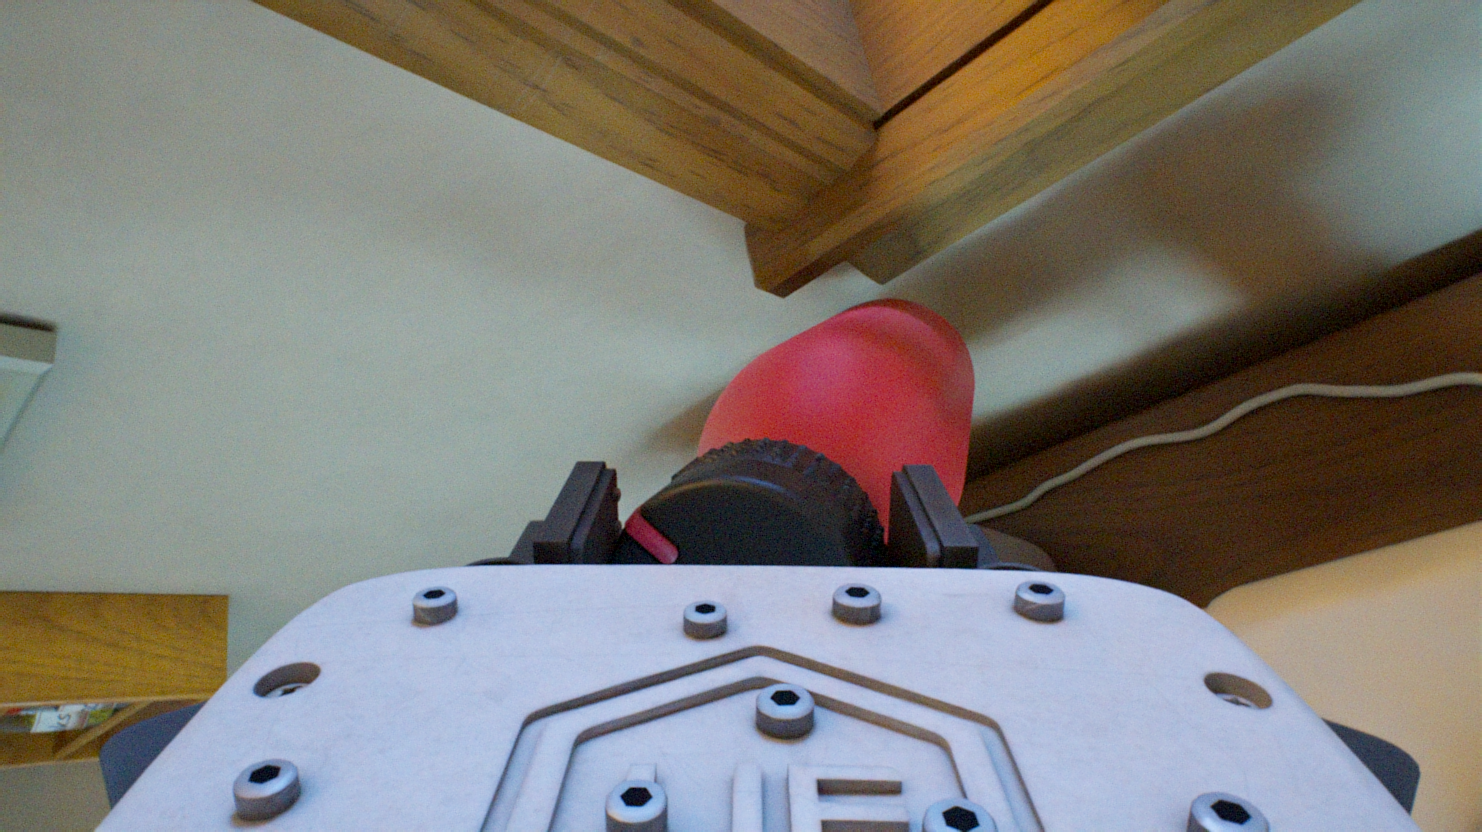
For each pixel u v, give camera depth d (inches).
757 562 5.92
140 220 12.56
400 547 27.47
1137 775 2.68
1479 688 9.99
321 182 12.51
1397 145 16.61
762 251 14.55
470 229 14.04
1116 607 3.66
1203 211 17.56
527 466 23.35
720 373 20.34
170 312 14.61
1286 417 22.27
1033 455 26.68
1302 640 11.19
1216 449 23.26
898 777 2.62
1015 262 18.08
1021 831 2.47
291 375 17.09
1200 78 12.84
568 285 15.97
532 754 2.77
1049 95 11.57
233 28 10.05
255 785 2.52
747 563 5.94
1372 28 13.48
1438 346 20.41
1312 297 22.39
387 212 13.33
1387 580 10.74
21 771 49.68
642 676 3.11
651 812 2.36
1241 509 22.66
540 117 11.19
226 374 16.64
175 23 9.86
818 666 3.21
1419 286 22.96
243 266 13.88
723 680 3.09
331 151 12.01
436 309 15.92
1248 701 3.20
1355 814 2.60
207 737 2.91
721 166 12.84
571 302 16.50
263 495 22.02
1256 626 11.56
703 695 3.03
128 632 26.42
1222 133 15.28
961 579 3.86
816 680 3.09
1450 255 21.55
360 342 16.46
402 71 11.01
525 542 6.10
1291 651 11.26
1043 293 19.56
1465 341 20.09
